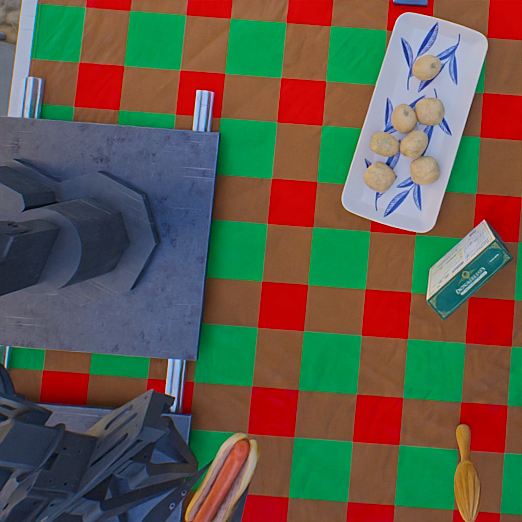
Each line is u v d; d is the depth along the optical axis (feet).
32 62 2.083
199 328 1.932
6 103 4.546
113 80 2.079
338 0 2.101
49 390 1.999
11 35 4.939
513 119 2.070
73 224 1.692
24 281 1.615
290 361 2.007
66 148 1.974
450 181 2.053
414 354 2.009
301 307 2.020
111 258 1.854
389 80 2.027
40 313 1.933
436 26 2.031
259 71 2.082
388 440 1.987
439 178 1.996
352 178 1.973
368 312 2.019
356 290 2.025
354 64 2.084
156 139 1.977
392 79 2.037
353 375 2.003
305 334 2.014
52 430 1.041
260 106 2.072
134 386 2.000
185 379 1.995
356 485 1.976
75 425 1.907
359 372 2.004
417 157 1.934
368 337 2.013
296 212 2.045
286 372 2.004
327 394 1.999
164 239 1.952
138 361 2.006
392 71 2.030
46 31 2.091
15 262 1.547
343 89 2.077
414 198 2.024
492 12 2.098
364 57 2.086
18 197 1.786
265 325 2.016
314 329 2.015
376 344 2.011
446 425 1.991
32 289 1.675
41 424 1.055
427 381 2.002
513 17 2.097
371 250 2.035
